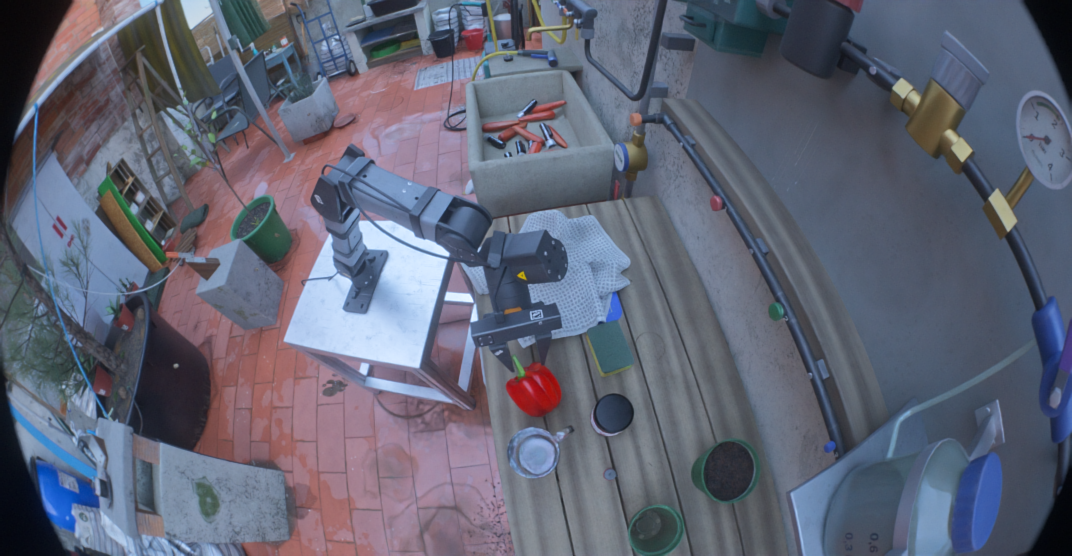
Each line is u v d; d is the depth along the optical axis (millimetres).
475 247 444
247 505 706
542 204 1094
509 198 1042
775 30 291
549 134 1213
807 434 421
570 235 784
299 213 1751
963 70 66
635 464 535
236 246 1114
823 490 186
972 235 131
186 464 512
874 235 268
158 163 1812
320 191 425
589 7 665
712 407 579
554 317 454
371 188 424
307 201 1804
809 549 160
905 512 92
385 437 1101
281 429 1083
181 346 1007
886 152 222
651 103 793
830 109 284
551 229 798
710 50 476
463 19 2877
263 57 1708
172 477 431
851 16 156
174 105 1581
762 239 397
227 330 1328
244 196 1930
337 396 1178
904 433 192
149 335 745
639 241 788
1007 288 90
